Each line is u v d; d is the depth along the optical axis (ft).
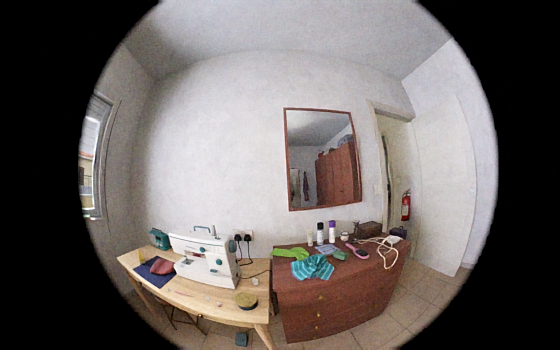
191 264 1.608
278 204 2.977
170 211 2.605
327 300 1.368
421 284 1.530
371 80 3.881
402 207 4.930
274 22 2.357
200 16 1.313
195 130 2.961
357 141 3.392
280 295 1.328
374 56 3.355
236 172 2.963
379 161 3.409
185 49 2.375
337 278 1.406
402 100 4.031
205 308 0.839
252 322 0.811
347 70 3.778
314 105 3.383
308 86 3.455
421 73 2.757
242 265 2.337
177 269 1.366
